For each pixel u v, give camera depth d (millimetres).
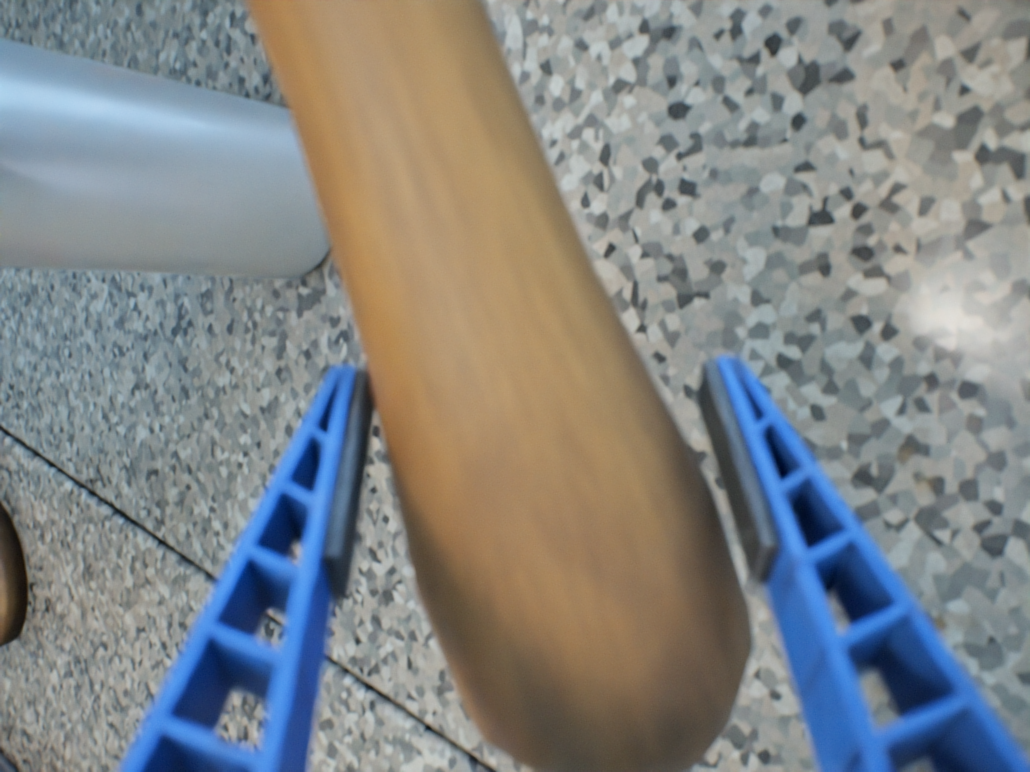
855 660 80
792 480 92
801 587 81
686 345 206
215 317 323
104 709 406
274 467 308
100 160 202
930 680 76
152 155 213
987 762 69
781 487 91
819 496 92
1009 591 168
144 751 68
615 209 215
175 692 72
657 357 211
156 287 347
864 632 77
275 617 317
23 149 187
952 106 167
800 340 189
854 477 185
